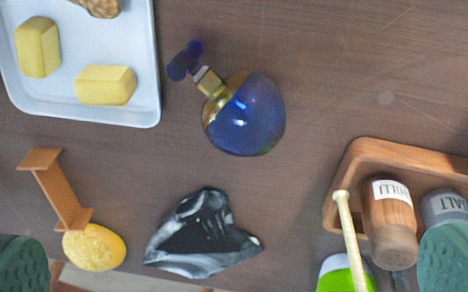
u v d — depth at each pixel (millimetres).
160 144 370
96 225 457
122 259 475
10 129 387
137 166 394
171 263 426
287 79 306
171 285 1969
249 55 298
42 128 380
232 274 492
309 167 360
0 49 306
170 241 401
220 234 413
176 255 409
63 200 416
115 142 377
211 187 397
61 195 413
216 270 453
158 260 422
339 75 297
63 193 417
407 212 306
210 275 458
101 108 342
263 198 396
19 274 87
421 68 284
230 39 292
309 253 442
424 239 102
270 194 391
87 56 317
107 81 296
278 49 291
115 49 309
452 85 288
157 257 405
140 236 470
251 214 415
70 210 429
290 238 430
